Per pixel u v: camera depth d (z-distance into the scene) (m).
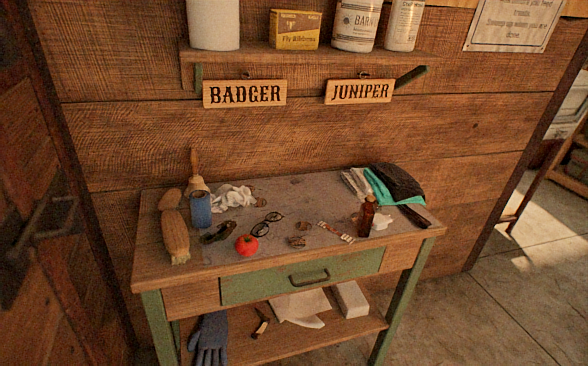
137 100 0.888
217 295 0.844
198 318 1.212
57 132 0.835
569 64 1.317
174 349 0.936
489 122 1.357
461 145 1.379
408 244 0.993
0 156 0.409
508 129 1.418
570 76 1.355
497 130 1.399
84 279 0.930
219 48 0.723
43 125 0.774
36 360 0.457
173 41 0.830
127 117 0.893
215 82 0.857
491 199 1.679
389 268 1.032
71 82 0.807
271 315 1.247
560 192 2.953
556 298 1.874
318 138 1.130
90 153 0.915
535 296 1.875
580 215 2.650
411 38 0.908
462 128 1.326
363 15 0.797
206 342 1.111
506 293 1.877
